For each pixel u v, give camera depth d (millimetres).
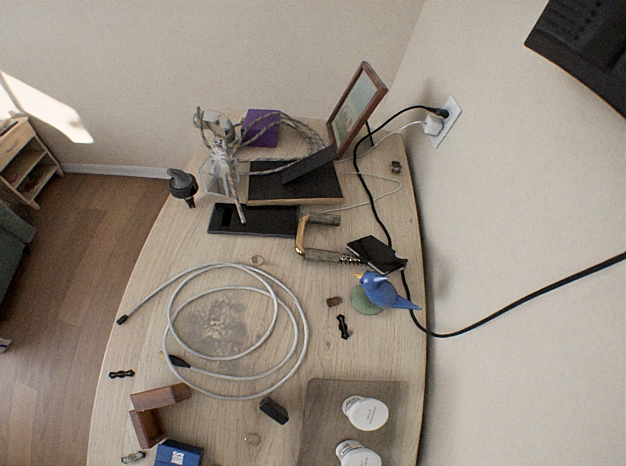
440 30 440
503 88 271
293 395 313
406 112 673
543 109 206
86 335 967
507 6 212
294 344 347
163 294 366
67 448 641
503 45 250
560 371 151
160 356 308
